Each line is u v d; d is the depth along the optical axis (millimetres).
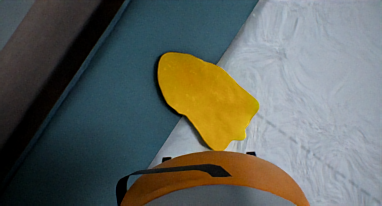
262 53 319
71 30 364
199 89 316
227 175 126
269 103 316
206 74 314
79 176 319
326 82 315
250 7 321
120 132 320
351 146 312
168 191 122
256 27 320
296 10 319
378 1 317
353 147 312
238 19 321
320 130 313
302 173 312
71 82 327
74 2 339
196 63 314
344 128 313
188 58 314
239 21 321
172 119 319
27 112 383
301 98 315
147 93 321
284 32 319
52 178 320
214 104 314
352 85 314
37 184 320
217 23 322
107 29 329
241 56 319
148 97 320
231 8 322
